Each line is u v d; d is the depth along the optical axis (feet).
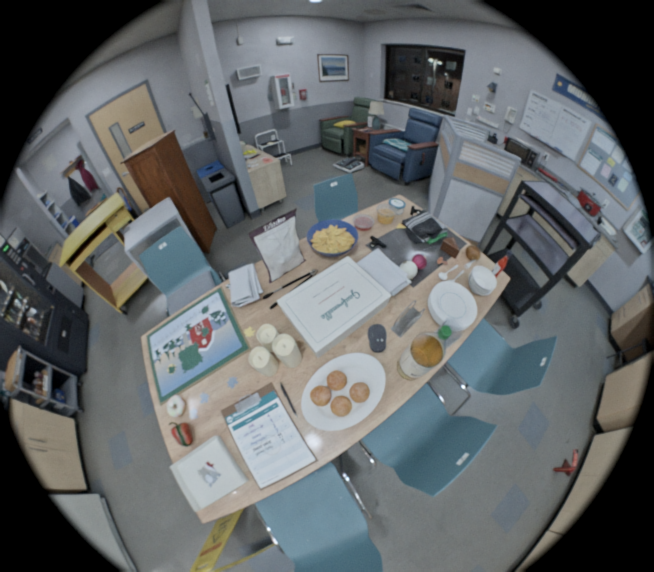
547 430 3.128
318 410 2.182
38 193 5.805
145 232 3.855
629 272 2.947
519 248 6.676
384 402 2.201
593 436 2.384
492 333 3.434
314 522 2.077
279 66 7.141
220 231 7.971
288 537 1.922
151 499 2.896
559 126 3.412
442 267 3.186
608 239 3.115
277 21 4.917
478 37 3.288
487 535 2.095
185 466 1.801
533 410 3.549
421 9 3.349
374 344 2.492
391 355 2.496
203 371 2.474
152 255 3.460
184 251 3.884
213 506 1.558
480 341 3.397
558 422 3.127
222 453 1.931
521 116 4.623
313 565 1.518
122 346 5.347
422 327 2.660
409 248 3.436
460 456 1.732
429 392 3.023
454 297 2.729
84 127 3.747
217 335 2.744
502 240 6.932
